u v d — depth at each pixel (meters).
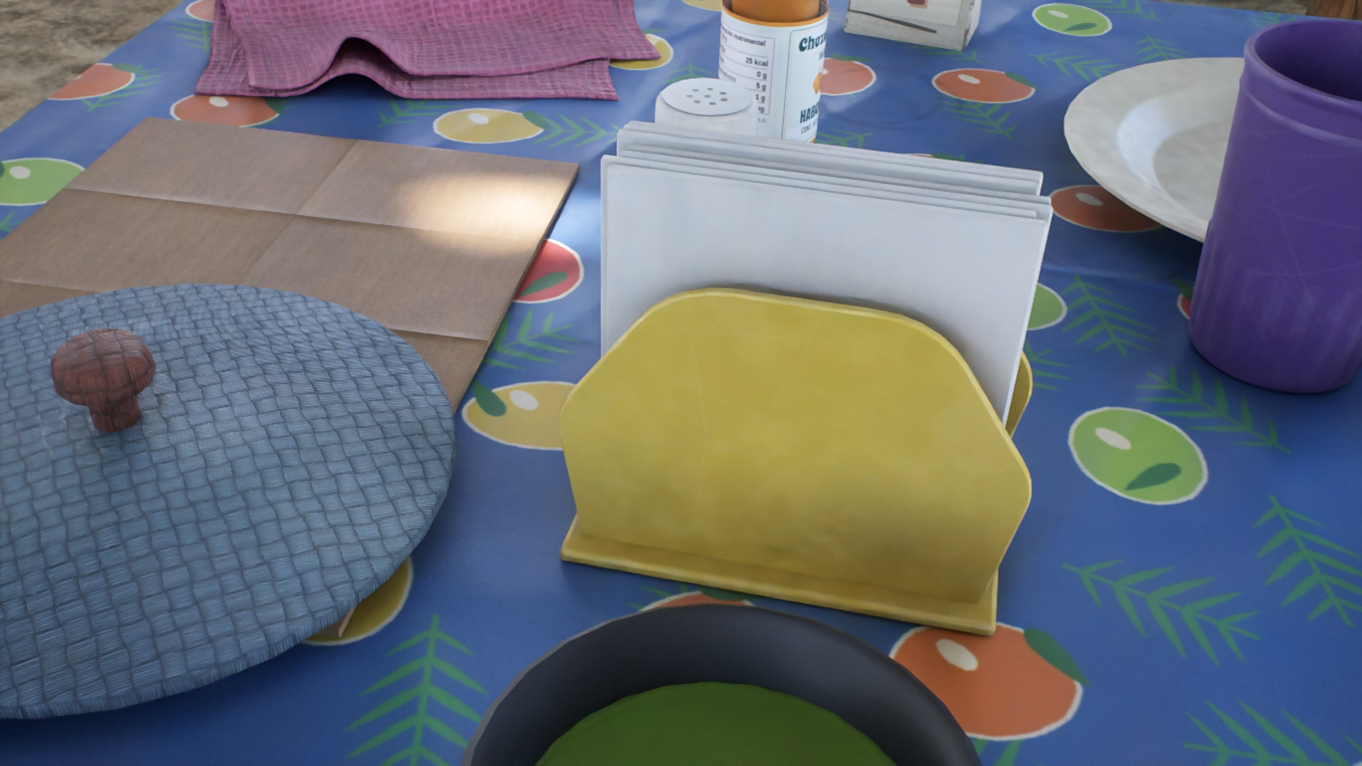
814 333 0.350
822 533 0.389
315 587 0.371
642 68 0.714
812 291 0.356
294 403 0.425
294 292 0.496
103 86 0.673
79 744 0.346
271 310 0.479
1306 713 0.368
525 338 0.504
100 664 0.346
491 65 0.703
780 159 0.357
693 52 0.735
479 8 0.755
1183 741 0.359
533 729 0.296
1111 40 0.771
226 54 0.707
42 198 0.578
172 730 0.350
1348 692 0.375
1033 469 0.450
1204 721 0.365
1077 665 0.380
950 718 0.289
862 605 0.390
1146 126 0.656
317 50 0.704
